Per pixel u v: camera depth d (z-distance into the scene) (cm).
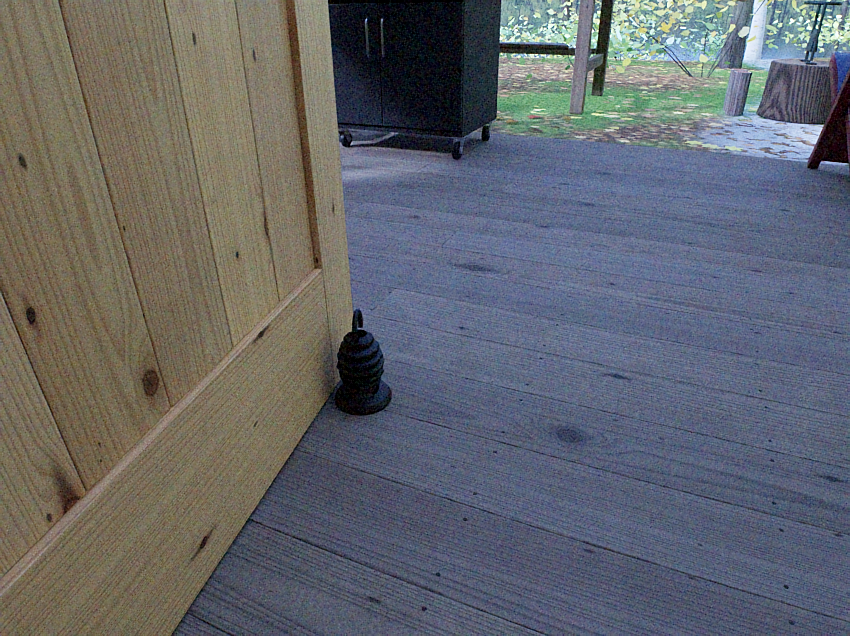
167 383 59.0
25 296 41.6
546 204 195.9
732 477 83.3
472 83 244.2
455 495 81.3
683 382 104.7
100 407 50.2
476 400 100.6
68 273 45.2
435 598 67.0
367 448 90.1
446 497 81.0
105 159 47.5
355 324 91.4
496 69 270.5
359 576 69.8
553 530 75.6
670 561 70.9
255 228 72.5
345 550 73.2
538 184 217.2
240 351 70.3
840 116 213.4
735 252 158.2
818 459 86.0
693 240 166.0
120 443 53.1
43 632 44.6
